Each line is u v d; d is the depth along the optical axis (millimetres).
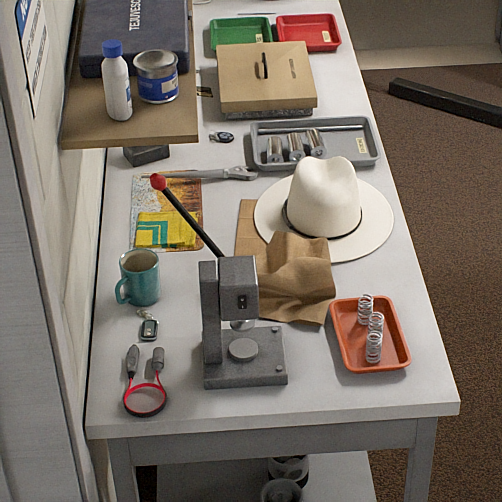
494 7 5283
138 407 1934
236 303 1866
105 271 2251
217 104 2803
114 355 2045
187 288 2201
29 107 1549
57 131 1831
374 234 2328
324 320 2113
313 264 2123
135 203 2445
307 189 2300
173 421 1908
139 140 1819
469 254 3705
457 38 5022
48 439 1724
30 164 1454
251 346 2000
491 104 4389
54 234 1718
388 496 2870
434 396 1941
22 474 1774
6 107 1344
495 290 3547
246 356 1978
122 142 1819
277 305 2142
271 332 2044
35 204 1475
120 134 1825
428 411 1941
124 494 2075
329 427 1994
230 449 2013
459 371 3246
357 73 2924
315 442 2018
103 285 2214
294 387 1967
